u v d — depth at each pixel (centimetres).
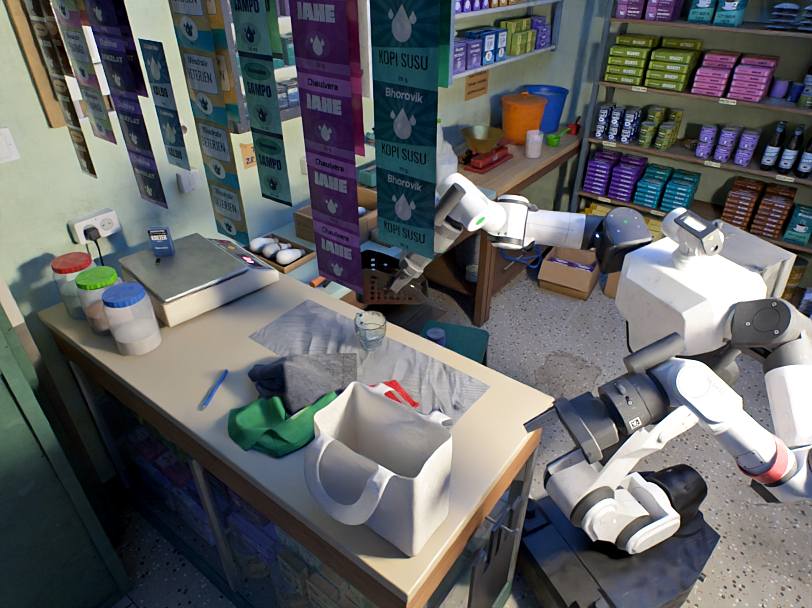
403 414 97.7
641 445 135.1
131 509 205.5
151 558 189.4
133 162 96.8
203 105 75.9
